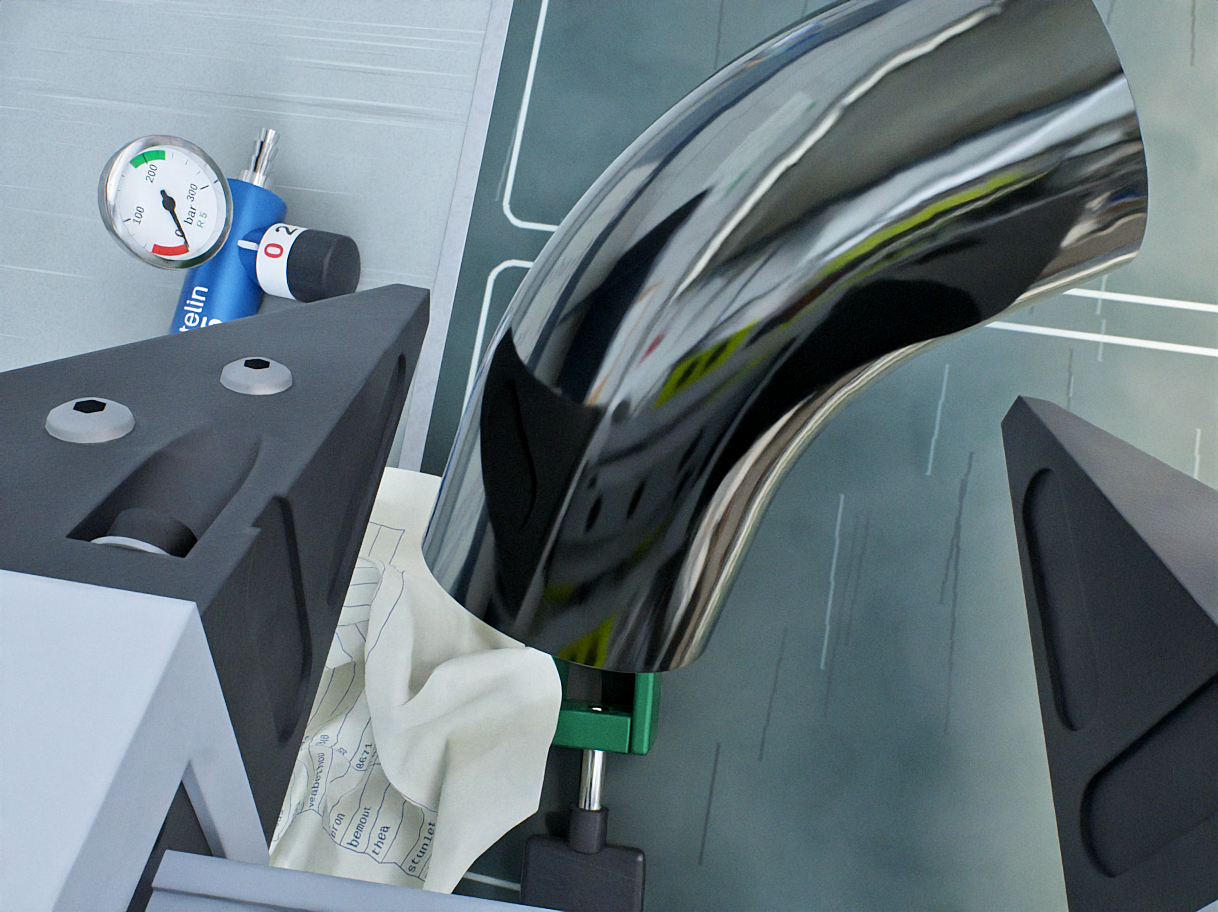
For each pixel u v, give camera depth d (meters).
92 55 0.379
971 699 0.299
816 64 0.092
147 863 0.058
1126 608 0.089
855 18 0.093
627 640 0.104
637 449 0.097
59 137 0.376
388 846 0.307
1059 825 0.094
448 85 0.355
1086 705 0.094
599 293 0.096
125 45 0.378
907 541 0.308
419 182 0.351
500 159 0.347
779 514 0.316
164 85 0.372
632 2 0.348
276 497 0.071
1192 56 0.316
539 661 0.287
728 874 0.303
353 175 0.355
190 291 0.330
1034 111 0.086
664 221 0.094
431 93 0.355
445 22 0.358
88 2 0.383
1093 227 0.092
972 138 0.087
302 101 0.363
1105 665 0.091
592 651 0.104
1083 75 0.085
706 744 0.309
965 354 0.314
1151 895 0.079
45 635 0.053
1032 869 0.290
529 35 0.352
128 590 0.058
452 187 0.349
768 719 0.307
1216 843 0.073
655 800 0.309
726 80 0.097
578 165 0.343
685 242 0.093
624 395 0.096
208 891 0.060
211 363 0.087
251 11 0.371
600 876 0.292
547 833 0.312
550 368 0.099
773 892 0.300
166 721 0.054
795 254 0.091
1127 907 0.082
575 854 0.294
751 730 0.307
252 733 0.072
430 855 0.311
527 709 0.293
